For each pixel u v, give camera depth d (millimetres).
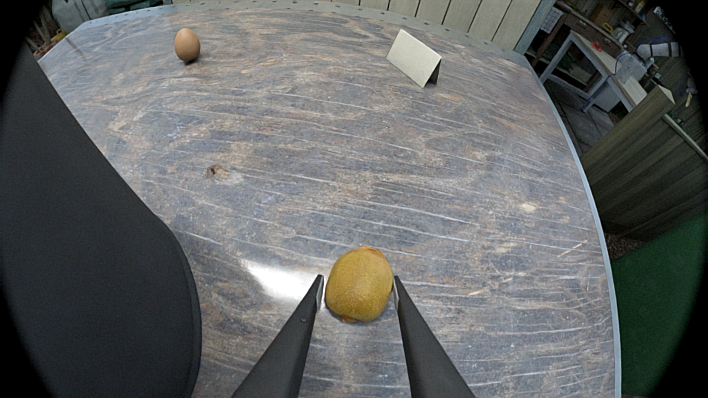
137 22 418
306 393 154
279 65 331
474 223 241
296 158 254
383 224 230
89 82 297
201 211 215
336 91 312
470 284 210
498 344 183
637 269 548
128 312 81
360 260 170
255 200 227
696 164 544
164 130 256
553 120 366
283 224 220
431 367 93
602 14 1604
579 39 1374
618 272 635
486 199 258
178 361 119
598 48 1362
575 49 2211
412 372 97
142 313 92
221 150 250
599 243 249
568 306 203
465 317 195
